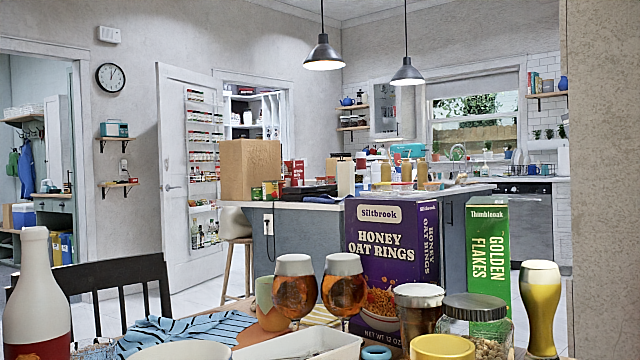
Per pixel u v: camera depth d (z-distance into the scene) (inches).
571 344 59.84
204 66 207.65
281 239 109.05
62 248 204.95
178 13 198.62
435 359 24.15
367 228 40.97
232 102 316.25
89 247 170.32
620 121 55.81
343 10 254.63
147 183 187.41
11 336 26.80
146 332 40.15
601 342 57.79
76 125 171.85
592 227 57.91
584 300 58.72
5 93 270.49
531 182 204.51
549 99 209.79
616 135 56.10
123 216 180.16
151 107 189.07
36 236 27.72
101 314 157.50
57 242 208.08
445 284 133.06
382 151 258.91
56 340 27.59
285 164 123.63
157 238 190.28
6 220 244.59
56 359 27.61
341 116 276.92
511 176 202.61
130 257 54.79
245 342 41.16
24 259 27.66
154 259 56.36
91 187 171.05
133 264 54.98
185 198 186.43
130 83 182.86
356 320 42.20
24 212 232.11
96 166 173.03
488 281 32.92
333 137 271.36
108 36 174.97
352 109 271.19
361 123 261.85
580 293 58.96
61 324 27.86
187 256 186.80
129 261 54.72
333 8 250.85
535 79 206.51
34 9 159.10
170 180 177.85
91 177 171.09
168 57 194.90
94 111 172.78
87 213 169.93
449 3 236.64
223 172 119.98
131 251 182.32
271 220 110.47
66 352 28.28
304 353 38.29
